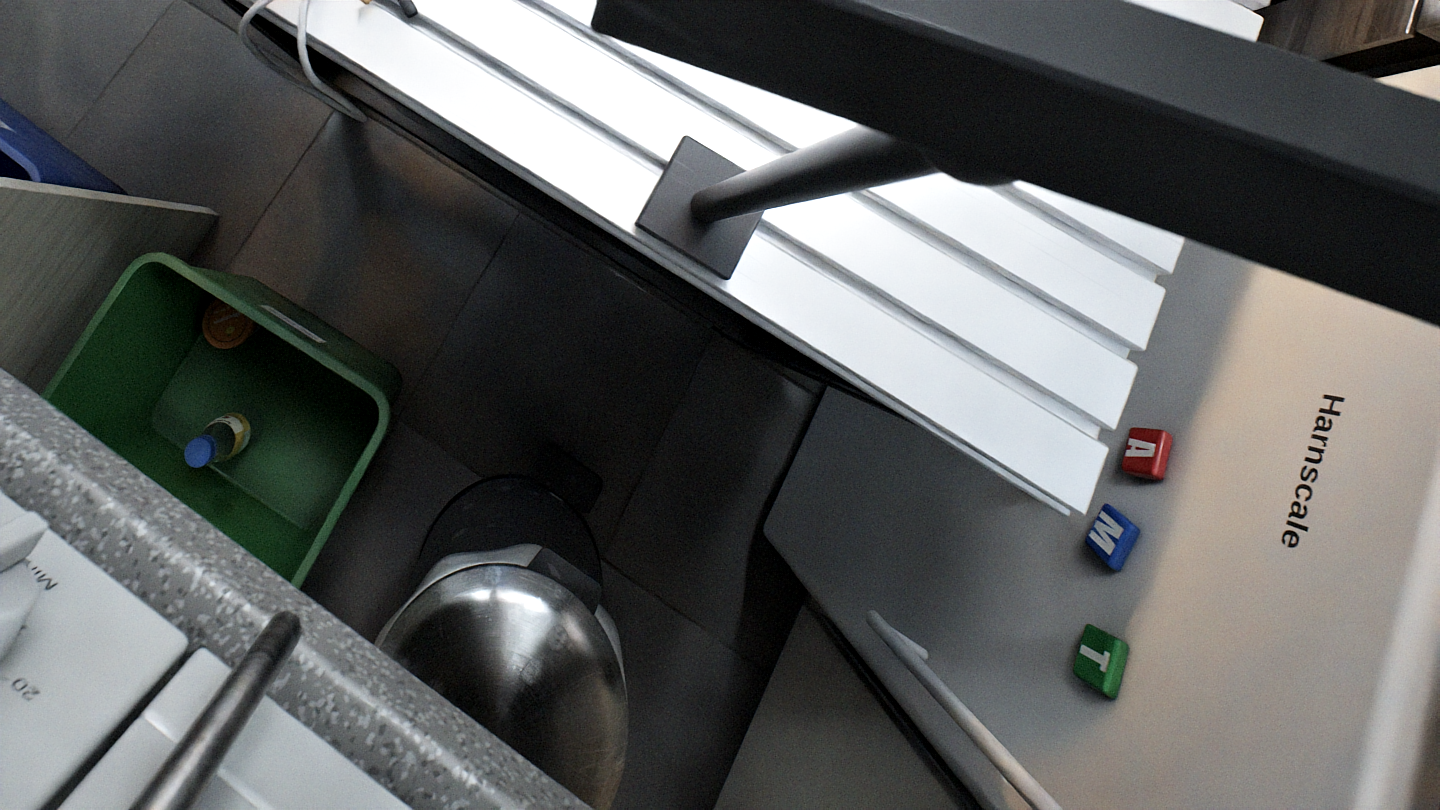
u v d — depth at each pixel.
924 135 0.145
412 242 1.236
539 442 1.156
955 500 0.736
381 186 1.261
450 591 0.789
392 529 1.124
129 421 1.109
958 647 0.636
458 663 0.757
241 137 1.283
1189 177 0.133
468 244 1.235
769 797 0.827
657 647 1.084
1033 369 0.452
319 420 1.160
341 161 1.272
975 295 0.463
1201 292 0.600
